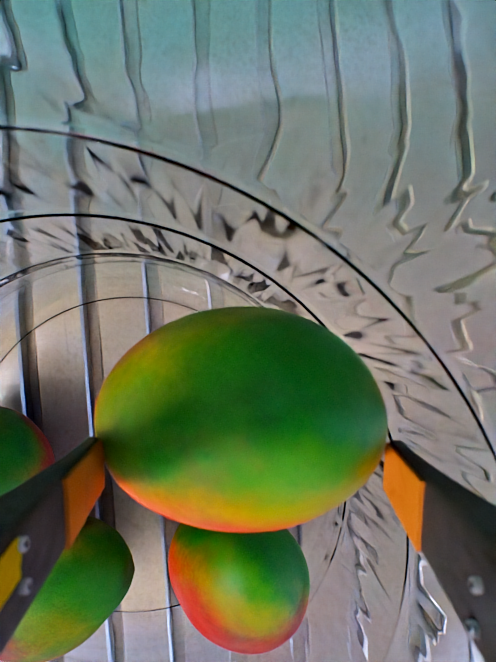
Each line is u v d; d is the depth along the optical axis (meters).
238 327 0.117
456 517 0.091
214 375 0.105
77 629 0.235
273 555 0.217
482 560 0.080
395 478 0.123
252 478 0.100
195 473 0.105
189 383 0.108
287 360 0.106
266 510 0.106
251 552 0.215
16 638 0.227
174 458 0.106
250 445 0.098
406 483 0.114
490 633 0.077
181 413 0.105
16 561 0.083
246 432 0.098
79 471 0.113
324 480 0.102
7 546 0.081
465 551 0.086
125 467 0.122
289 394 0.100
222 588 0.214
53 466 0.110
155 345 0.126
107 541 0.245
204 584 0.220
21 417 0.248
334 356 0.113
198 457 0.103
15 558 0.083
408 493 0.113
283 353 0.107
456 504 0.093
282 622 0.214
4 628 0.080
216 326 0.120
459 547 0.088
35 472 0.226
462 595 0.087
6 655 0.234
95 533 0.244
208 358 0.110
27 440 0.232
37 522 0.093
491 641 0.077
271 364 0.104
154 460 0.111
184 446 0.104
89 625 0.239
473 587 0.080
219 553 0.219
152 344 0.128
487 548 0.080
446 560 0.094
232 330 0.116
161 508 0.123
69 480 0.107
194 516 0.117
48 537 0.098
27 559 0.088
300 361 0.106
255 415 0.098
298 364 0.105
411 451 0.123
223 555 0.217
